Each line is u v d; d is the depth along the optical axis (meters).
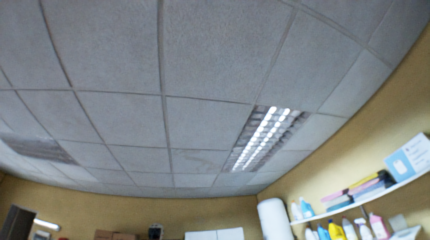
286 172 2.064
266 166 1.757
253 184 2.317
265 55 0.670
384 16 0.471
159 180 1.789
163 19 0.506
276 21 0.546
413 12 0.403
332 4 0.473
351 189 0.928
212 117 0.975
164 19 0.505
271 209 1.826
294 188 1.870
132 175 1.618
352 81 0.824
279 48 0.650
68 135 0.953
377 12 0.463
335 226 1.043
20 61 0.446
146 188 2.028
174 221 2.273
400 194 0.647
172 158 1.357
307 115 1.094
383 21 0.492
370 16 0.486
